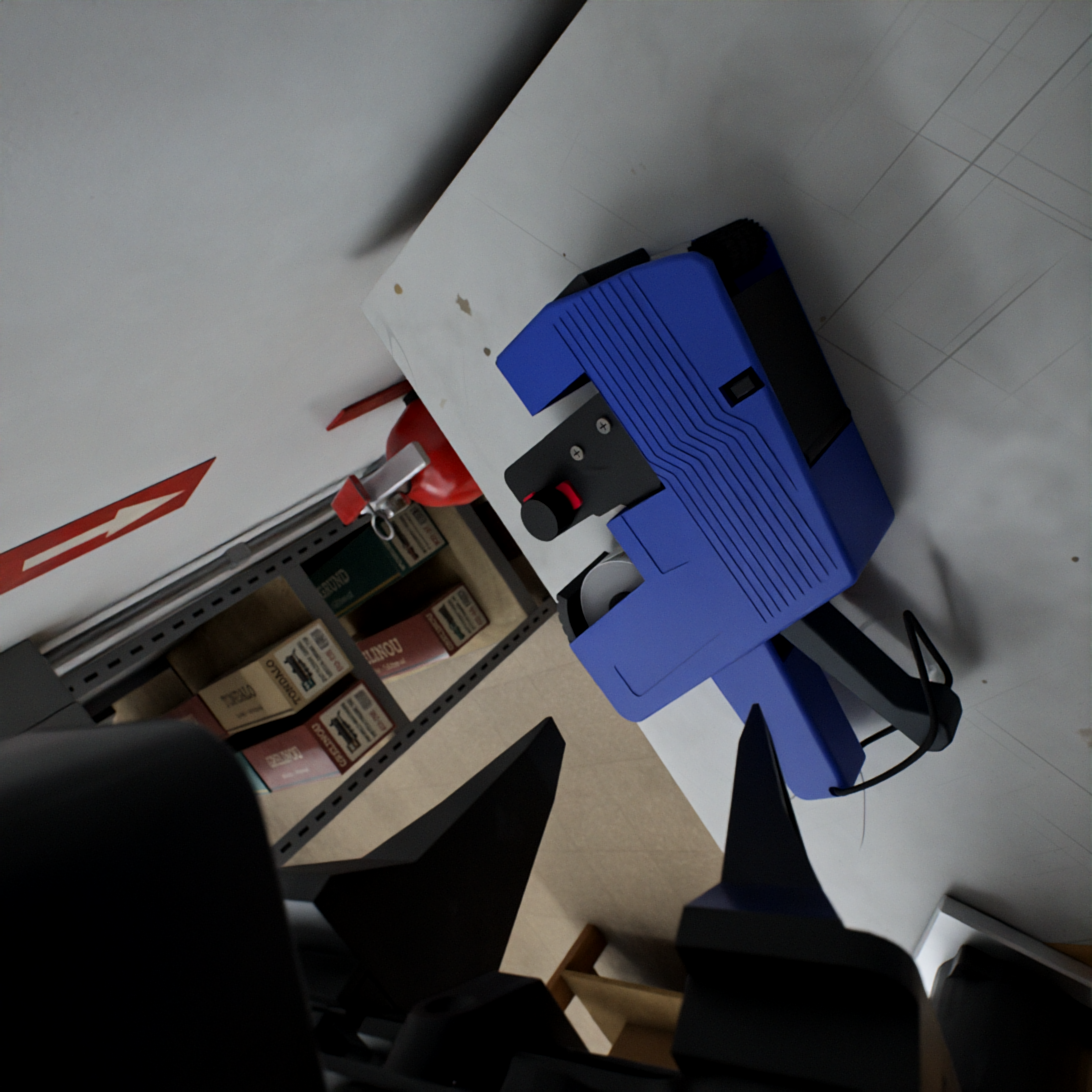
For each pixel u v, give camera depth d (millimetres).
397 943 153
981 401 218
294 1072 64
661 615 276
